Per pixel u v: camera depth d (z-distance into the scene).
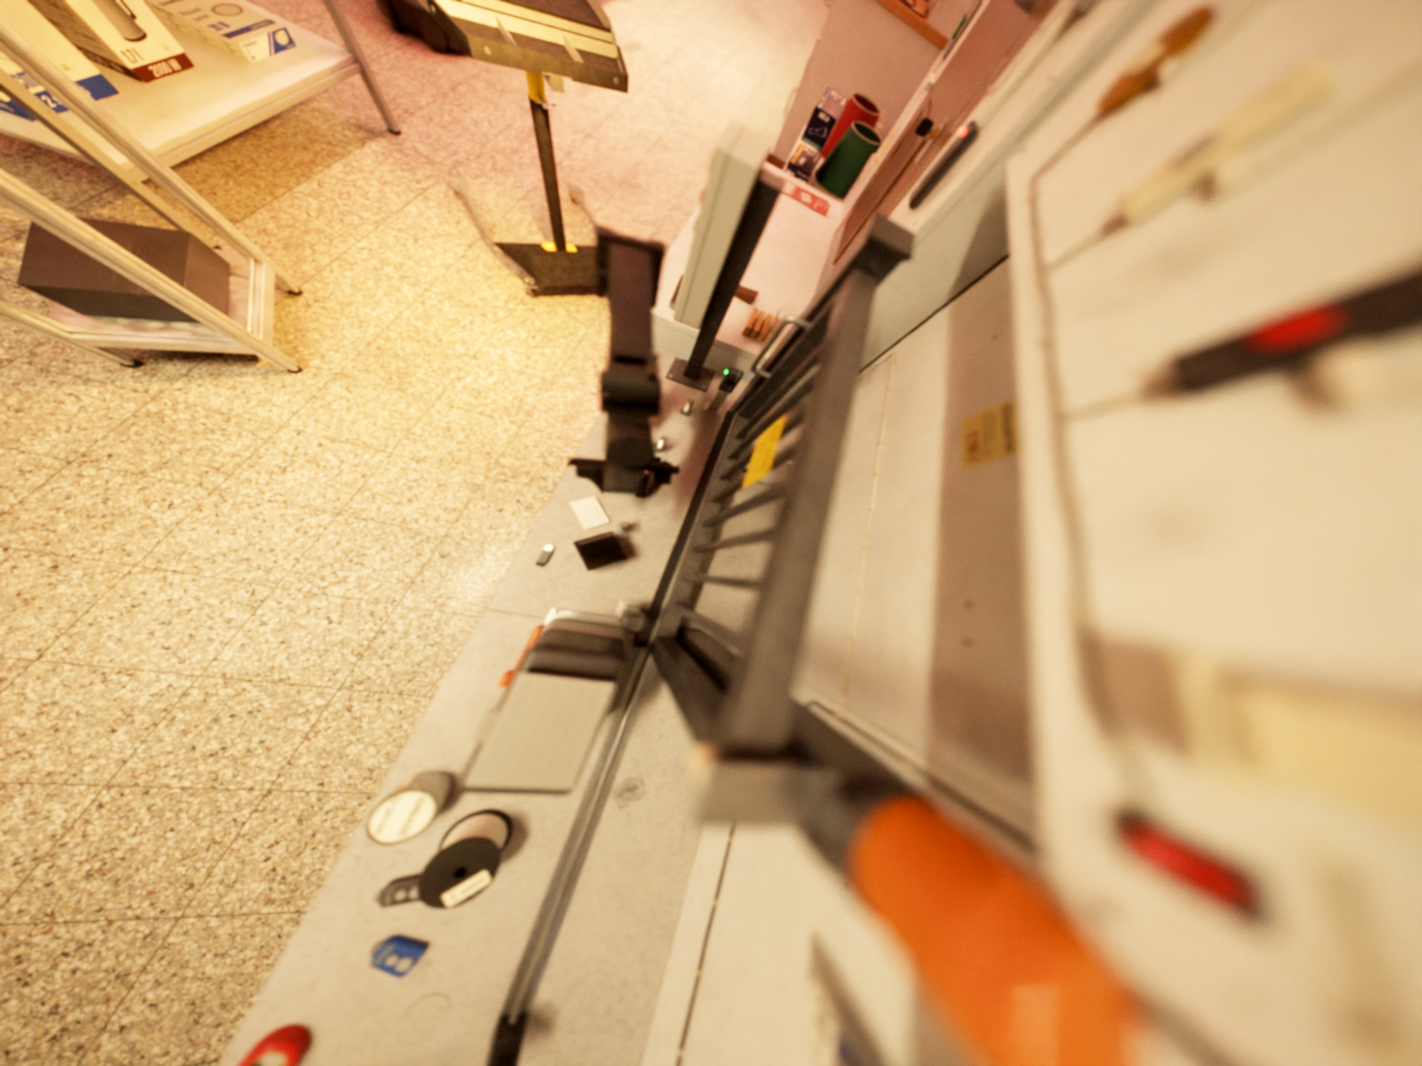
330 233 1.221
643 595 0.681
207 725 0.797
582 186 1.676
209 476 0.926
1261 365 0.146
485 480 1.143
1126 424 0.191
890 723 0.361
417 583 1.002
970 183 0.454
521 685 0.376
